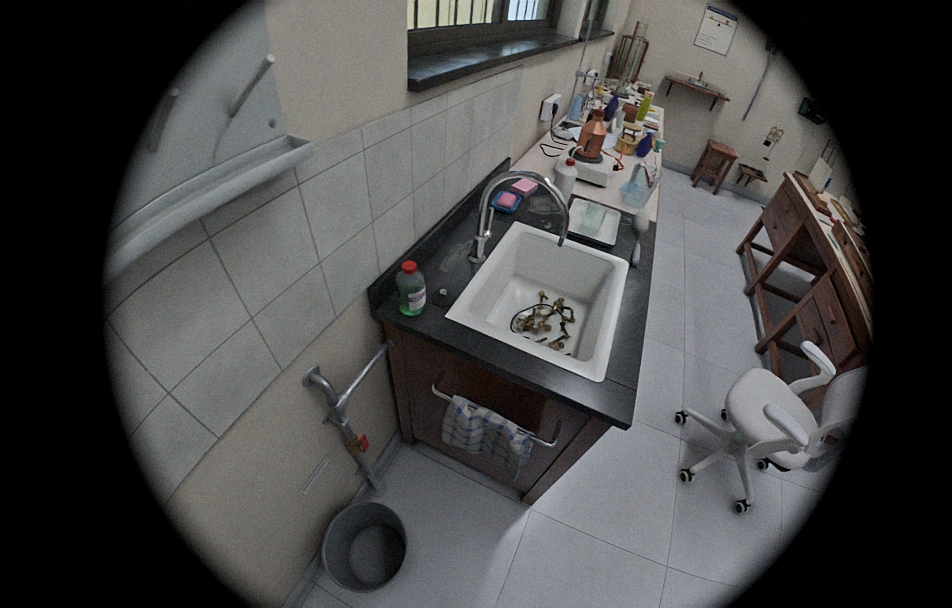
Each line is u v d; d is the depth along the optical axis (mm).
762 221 2558
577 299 1193
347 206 591
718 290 2450
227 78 307
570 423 804
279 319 537
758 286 2323
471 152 997
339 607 989
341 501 1086
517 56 976
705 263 2678
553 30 1557
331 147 500
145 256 303
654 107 2694
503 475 1224
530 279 1227
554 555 1195
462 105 830
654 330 2075
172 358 373
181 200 315
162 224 269
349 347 792
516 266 1207
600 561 1191
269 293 497
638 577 1156
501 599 1077
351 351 807
